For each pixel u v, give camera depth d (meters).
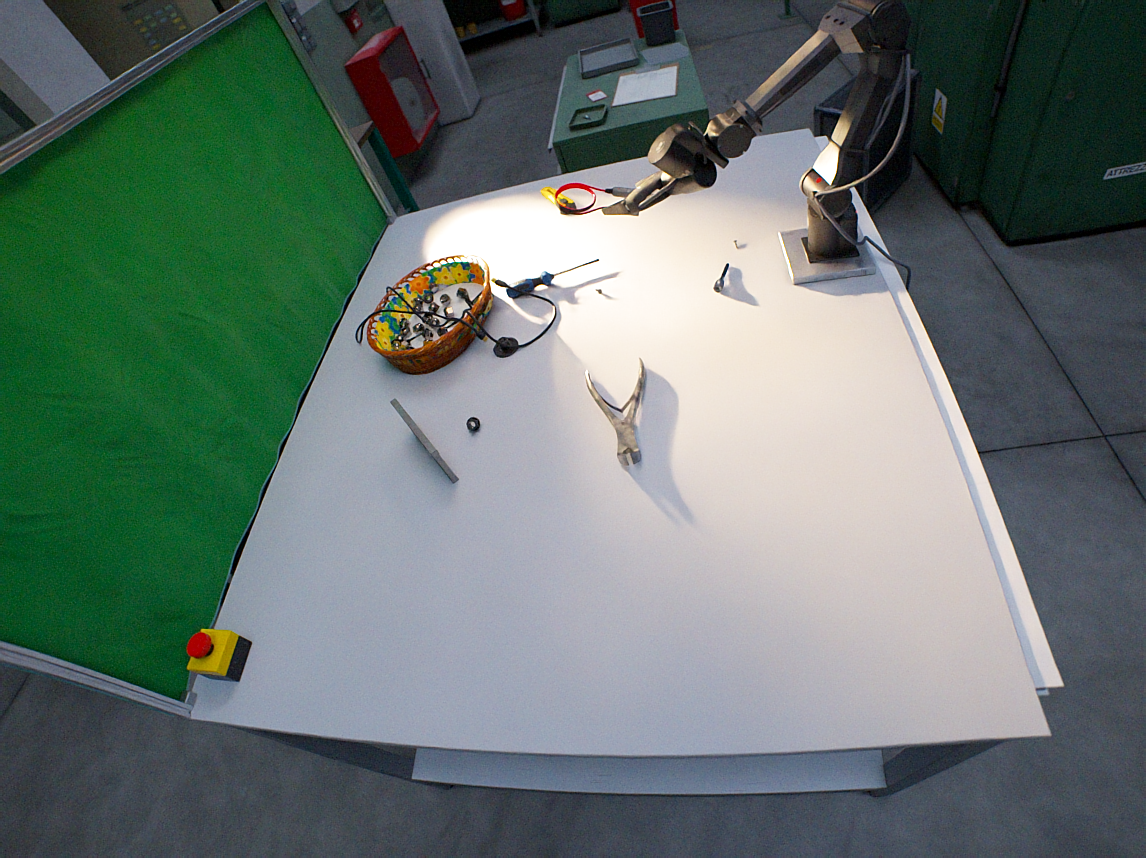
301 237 1.284
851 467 0.783
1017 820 1.102
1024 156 1.825
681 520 0.811
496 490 0.935
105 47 4.505
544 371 1.071
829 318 0.959
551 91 4.439
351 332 1.344
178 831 1.599
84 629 0.717
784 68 0.789
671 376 0.978
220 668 0.809
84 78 1.716
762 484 0.809
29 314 0.687
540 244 1.340
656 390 0.969
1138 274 1.858
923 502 0.720
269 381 1.146
